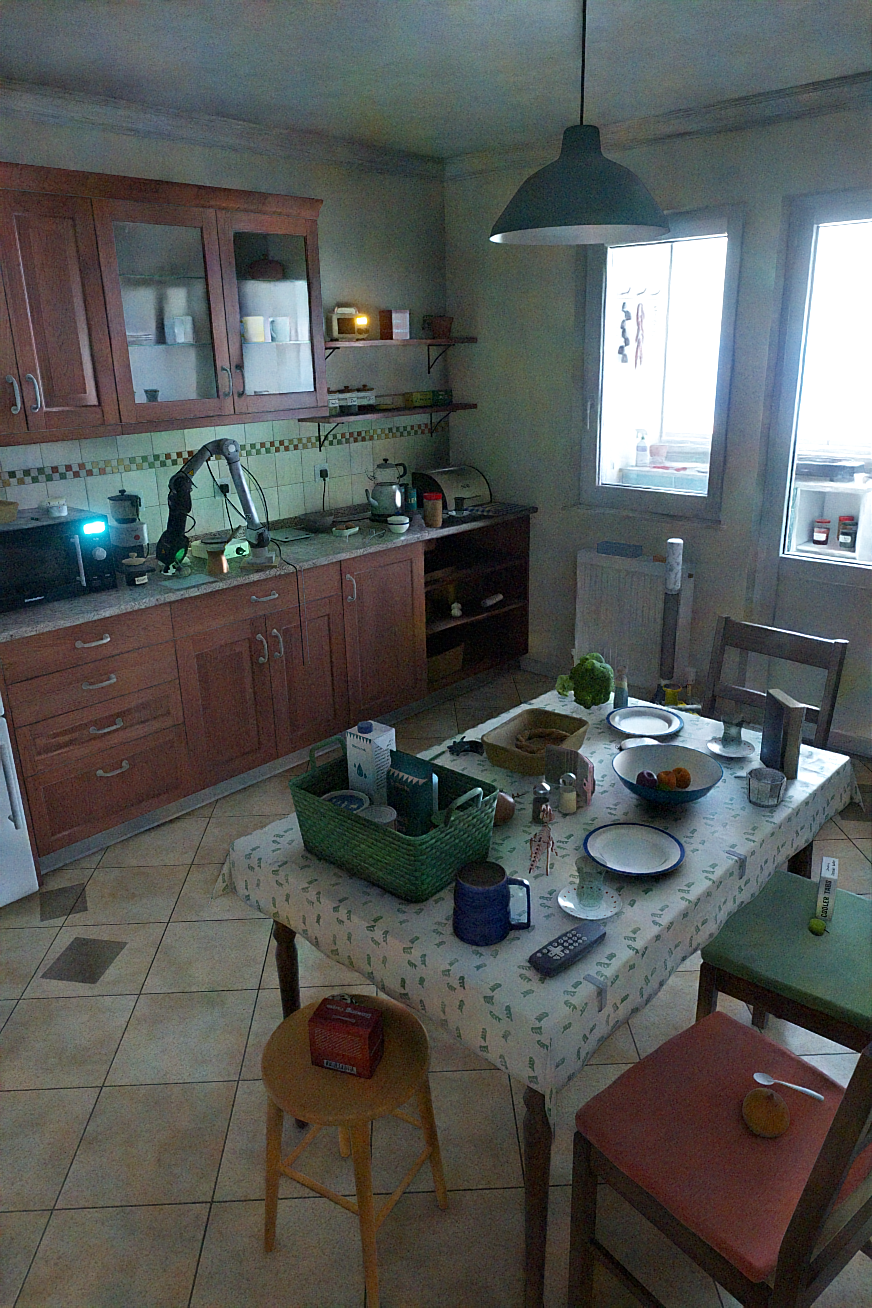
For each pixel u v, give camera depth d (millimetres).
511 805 1857
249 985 2552
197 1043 2344
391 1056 1682
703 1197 1382
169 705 3277
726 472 3872
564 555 4569
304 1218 1867
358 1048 1613
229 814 3489
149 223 3106
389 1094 1597
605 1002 1417
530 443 4535
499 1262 1768
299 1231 1840
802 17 2529
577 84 3139
